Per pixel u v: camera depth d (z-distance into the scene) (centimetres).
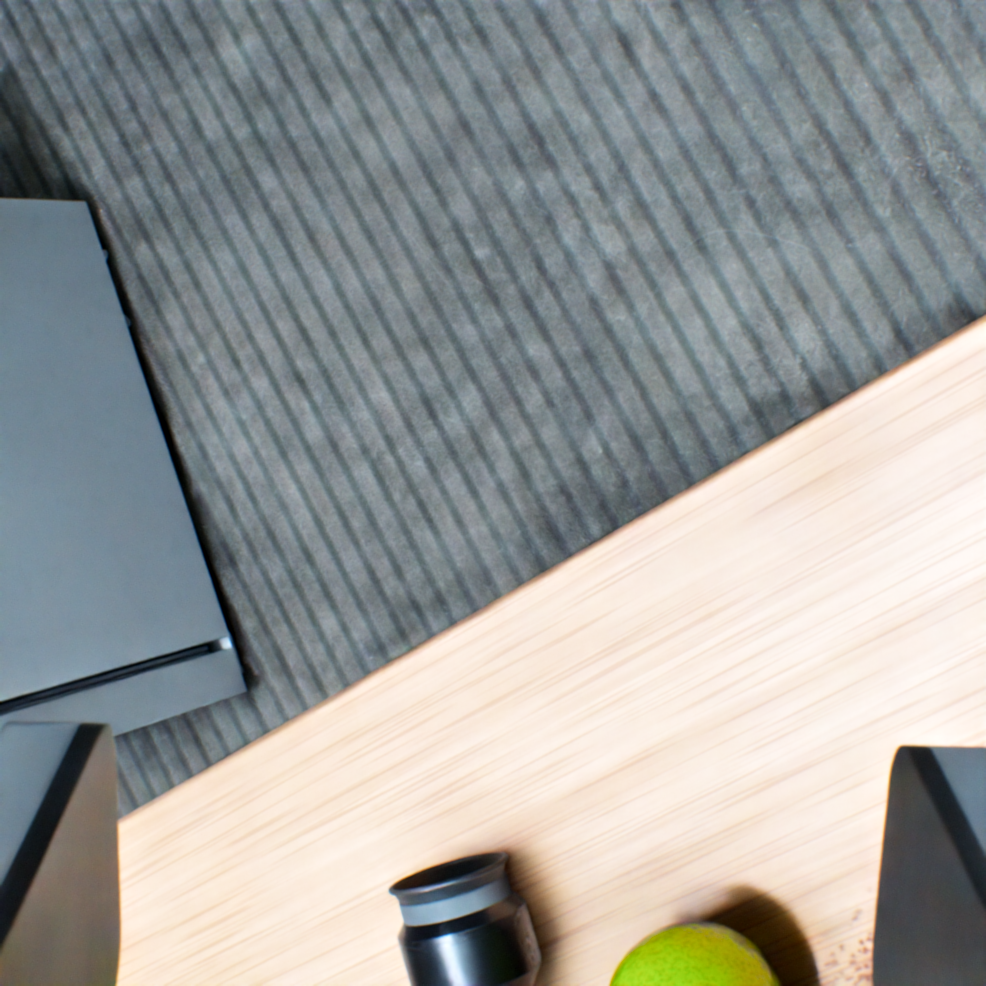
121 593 155.5
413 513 156.8
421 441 155.7
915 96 133.3
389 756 64.2
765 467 56.6
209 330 164.7
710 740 58.4
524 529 152.0
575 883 61.3
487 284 151.2
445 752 63.1
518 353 150.5
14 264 157.2
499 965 59.0
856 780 56.3
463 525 154.6
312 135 157.5
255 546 164.8
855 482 55.3
